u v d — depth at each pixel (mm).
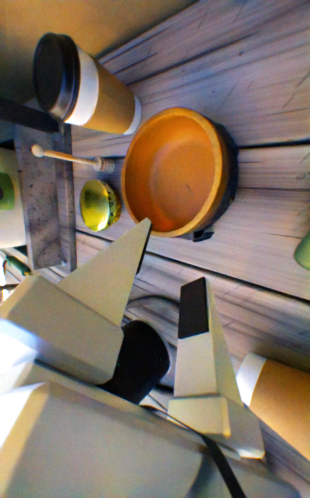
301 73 148
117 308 51
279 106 160
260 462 218
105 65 269
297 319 180
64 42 162
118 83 207
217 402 62
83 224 379
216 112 191
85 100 184
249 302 205
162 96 224
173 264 259
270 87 161
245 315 210
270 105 163
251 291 201
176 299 267
